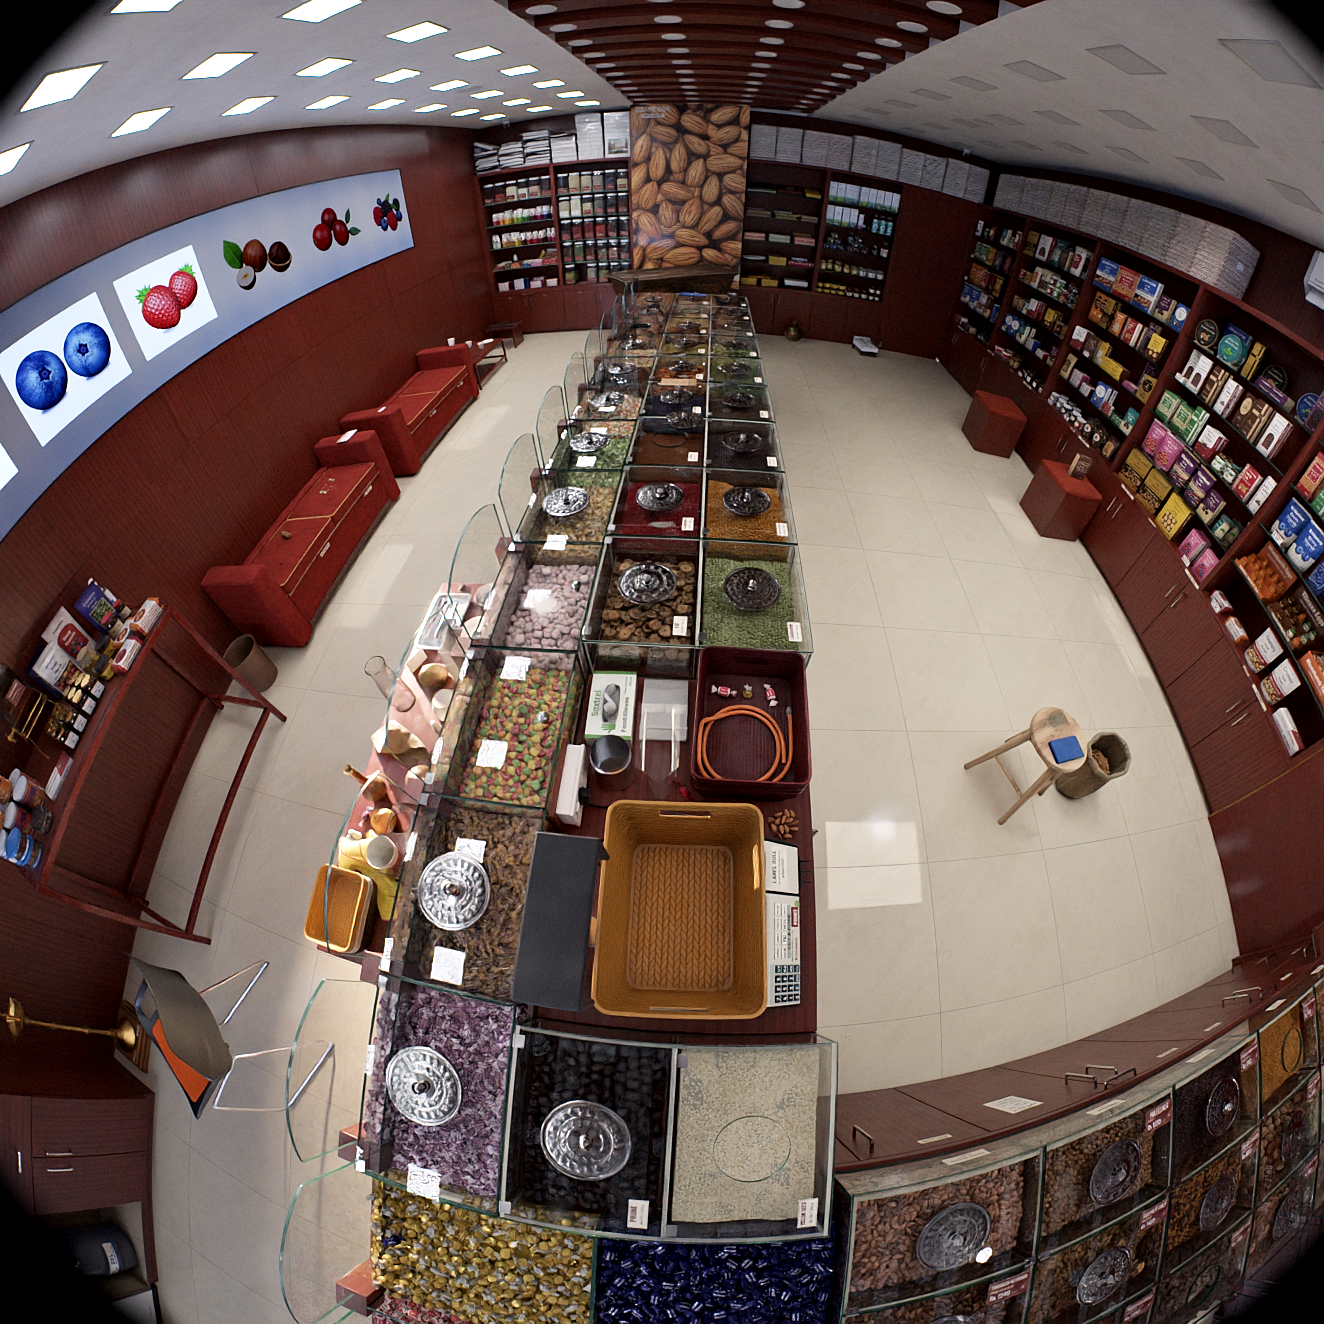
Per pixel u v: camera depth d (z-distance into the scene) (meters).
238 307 1.673
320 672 2.222
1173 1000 1.103
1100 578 2.797
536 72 1.719
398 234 2.875
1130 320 2.086
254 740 1.796
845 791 1.921
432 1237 0.415
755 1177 0.541
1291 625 1.273
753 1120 0.617
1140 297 1.927
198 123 0.675
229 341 1.702
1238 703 1.553
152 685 1.569
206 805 1.697
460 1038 0.709
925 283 4.453
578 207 4.076
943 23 0.745
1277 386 1.197
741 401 2.037
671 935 0.804
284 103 0.963
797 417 3.860
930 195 3.567
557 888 0.518
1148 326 2.150
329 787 1.843
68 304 0.665
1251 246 0.979
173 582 1.685
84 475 1.043
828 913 1.620
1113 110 0.816
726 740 1.146
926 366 5.057
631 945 0.790
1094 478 2.787
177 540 1.680
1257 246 0.980
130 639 1.136
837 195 3.805
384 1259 0.348
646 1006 0.620
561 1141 0.553
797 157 3.493
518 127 3.383
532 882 0.521
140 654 1.148
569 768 1.040
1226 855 1.476
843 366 4.749
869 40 1.070
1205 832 1.629
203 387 1.628
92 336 0.858
